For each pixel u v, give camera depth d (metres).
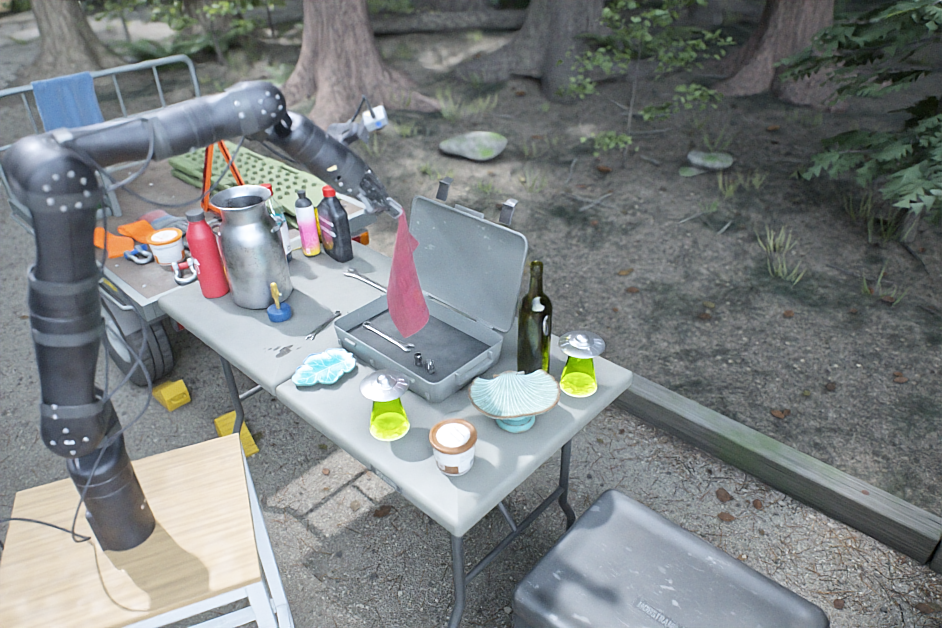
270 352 1.677
